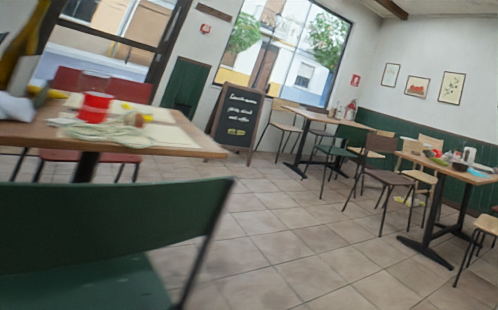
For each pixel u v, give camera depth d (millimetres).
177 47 2962
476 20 4359
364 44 5296
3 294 464
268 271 1432
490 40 4111
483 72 4019
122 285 593
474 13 4364
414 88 4646
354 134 3057
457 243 2511
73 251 413
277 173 3113
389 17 5528
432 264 2005
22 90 775
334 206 2646
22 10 2011
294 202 2463
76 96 1027
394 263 1888
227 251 1488
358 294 1456
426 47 4774
